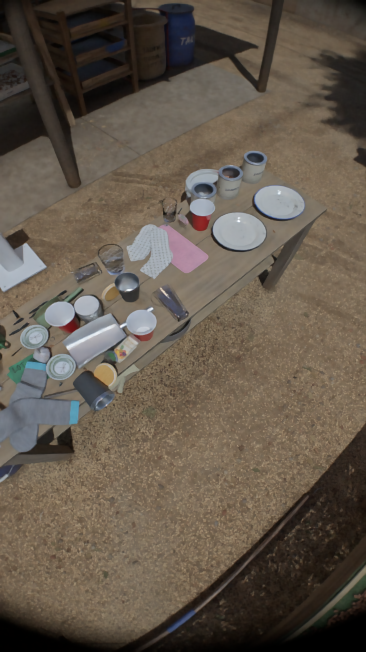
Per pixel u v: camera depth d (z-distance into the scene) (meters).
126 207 2.456
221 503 1.574
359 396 1.819
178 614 1.332
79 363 1.110
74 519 1.531
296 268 2.213
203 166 2.668
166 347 1.639
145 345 1.144
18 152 2.759
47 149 2.771
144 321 1.140
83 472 1.636
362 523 1.514
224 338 1.979
